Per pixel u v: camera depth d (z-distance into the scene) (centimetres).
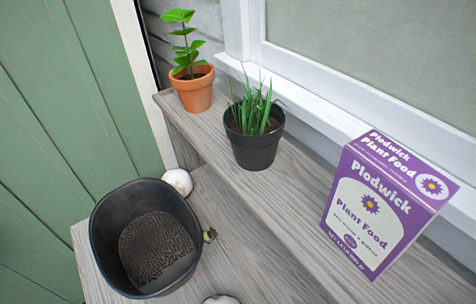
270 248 70.4
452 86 29.8
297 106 48.3
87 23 70.3
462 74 28.2
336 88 44.7
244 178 46.8
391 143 26.8
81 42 72.2
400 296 29.9
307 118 47.4
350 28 38.7
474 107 28.6
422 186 22.2
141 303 61.0
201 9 71.1
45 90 73.2
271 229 39.1
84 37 72.0
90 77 78.6
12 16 58.8
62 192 95.4
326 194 42.9
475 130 29.6
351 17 37.6
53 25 65.3
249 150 43.1
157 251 70.9
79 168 94.7
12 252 94.9
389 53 35.2
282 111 44.7
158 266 67.3
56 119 79.9
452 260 37.4
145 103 95.1
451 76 29.4
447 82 30.1
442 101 31.7
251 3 52.9
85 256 71.0
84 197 101.6
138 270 66.6
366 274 31.9
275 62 55.7
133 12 74.7
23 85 68.7
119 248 71.4
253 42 58.9
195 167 94.0
